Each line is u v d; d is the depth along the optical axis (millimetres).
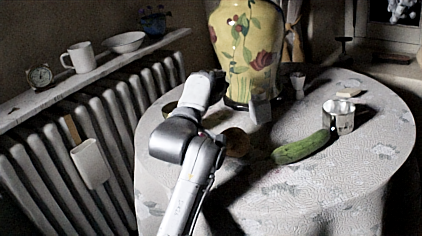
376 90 979
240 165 760
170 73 1318
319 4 1400
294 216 628
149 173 776
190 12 1587
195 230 711
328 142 790
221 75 751
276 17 818
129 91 1175
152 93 1262
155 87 1324
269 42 836
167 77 1332
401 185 749
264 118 892
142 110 1243
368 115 866
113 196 1265
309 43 1466
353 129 821
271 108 951
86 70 1053
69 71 1101
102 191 1160
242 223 667
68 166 1018
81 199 1101
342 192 642
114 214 1233
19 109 885
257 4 810
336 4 1507
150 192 827
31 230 1126
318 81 1076
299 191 663
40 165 974
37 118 983
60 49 1083
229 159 784
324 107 830
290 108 949
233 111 975
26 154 884
